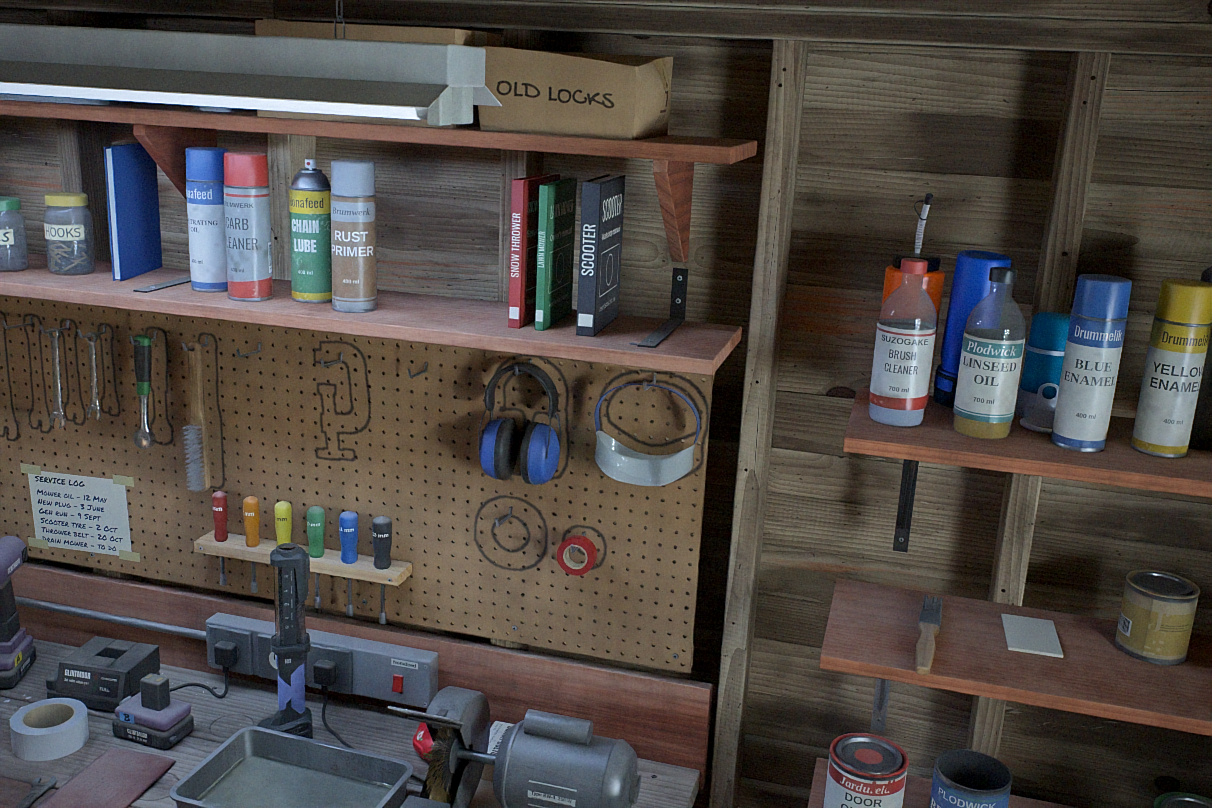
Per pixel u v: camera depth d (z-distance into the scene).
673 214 1.626
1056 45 1.554
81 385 2.092
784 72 1.656
